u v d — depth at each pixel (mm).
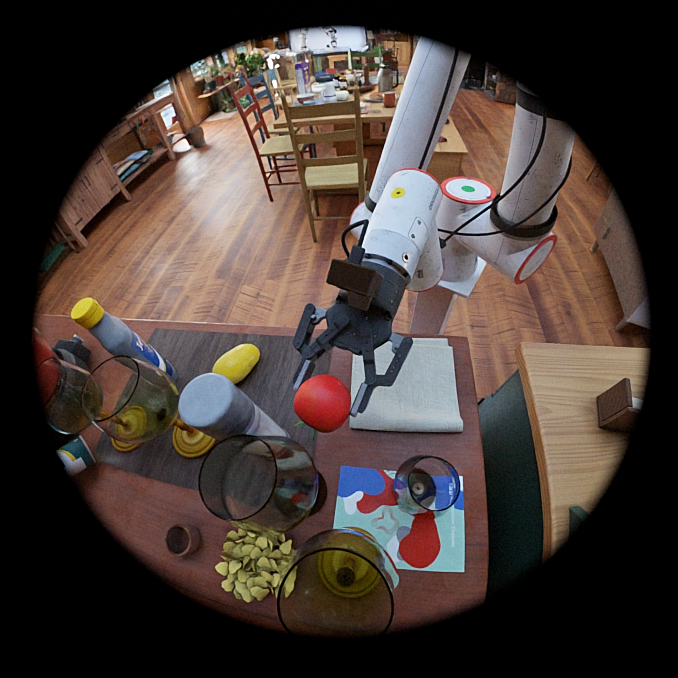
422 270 406
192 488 387
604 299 1556
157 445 429
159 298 1923
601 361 420
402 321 1602
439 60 285
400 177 328
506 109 3933
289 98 2905
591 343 1394
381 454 398
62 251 2624
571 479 327
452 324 1558
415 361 476
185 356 530
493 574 450
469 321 1559
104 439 440
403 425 405
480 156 2793
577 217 2064
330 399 265
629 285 1278
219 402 236
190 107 4402
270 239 2187
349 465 393
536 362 435
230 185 2863
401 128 357
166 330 574
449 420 398
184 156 3697
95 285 2125
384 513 352
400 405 433
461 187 546
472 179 564
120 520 359
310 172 1840
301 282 1867
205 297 1874
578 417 374
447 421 397
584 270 1711
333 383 281
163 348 547
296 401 277
